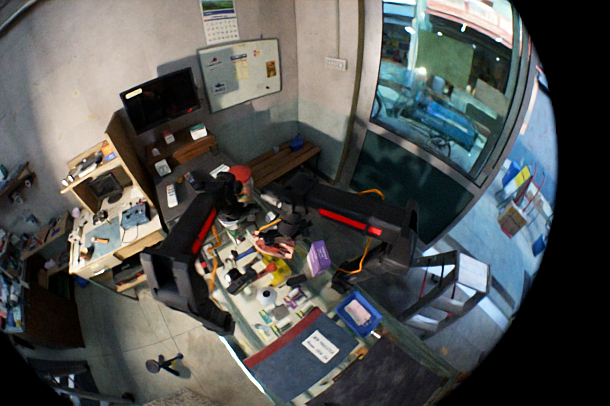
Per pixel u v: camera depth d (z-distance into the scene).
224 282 0.946
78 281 1.018
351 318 0.372
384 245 0.267
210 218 0.338
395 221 0.208
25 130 0.489
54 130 0.669
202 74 1.149
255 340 0.641
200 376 0.616
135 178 0.838
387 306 0.861
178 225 0.282
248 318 0.758
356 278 0.337
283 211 0.409
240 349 0.352
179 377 0.579
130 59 0.821
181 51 0.989
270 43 1.303
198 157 1.147
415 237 0.215
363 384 0.161
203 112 1.329
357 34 0.942
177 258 0.206
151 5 0.695
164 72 1.002
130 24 0.695
